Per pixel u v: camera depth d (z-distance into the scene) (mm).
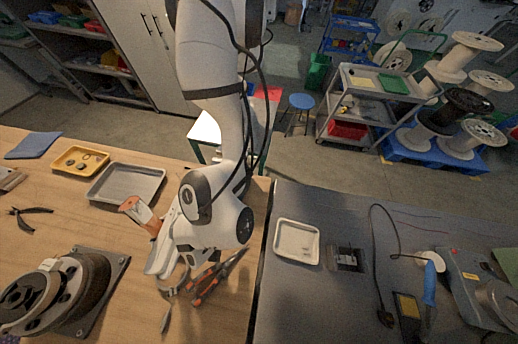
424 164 1908
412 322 482
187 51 239
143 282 496
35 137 756
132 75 1685
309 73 2413
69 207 601
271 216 635
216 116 335
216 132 855
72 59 1772
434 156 1819
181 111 1974
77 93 1951
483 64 3765
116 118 1993
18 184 635
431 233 643
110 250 535
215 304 479
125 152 752
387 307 504
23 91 2007
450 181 1820
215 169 321
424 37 3372
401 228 646
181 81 264
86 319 433
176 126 1989
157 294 483
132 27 1265
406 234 634
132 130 1904
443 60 1641
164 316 448
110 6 1172
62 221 573
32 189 628
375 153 1975
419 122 1677
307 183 1675
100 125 1912
